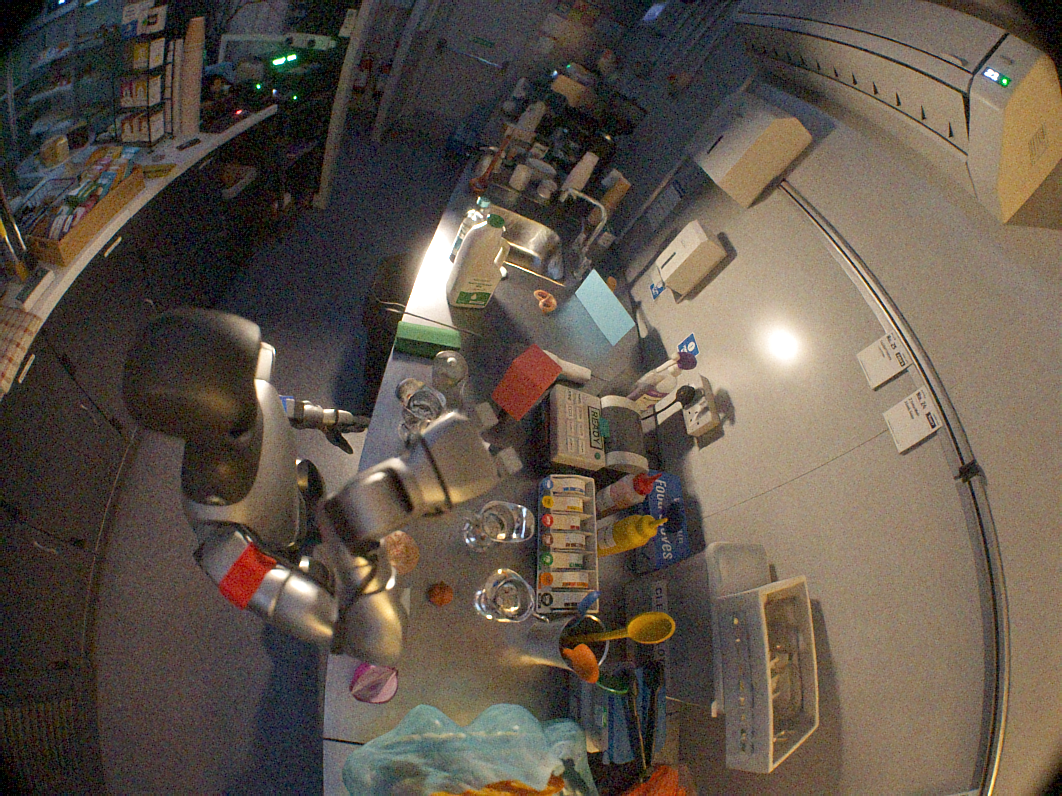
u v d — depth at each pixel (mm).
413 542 589
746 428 762
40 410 361
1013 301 197
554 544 655
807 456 596
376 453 646
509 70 2649
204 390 199
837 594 450
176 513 977
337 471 1413
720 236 953
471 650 549
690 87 1197
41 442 370
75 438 533
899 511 388
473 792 355
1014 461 196
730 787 428
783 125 608
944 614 248
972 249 266
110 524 769
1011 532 177
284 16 876
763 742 312
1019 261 170
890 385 447
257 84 882
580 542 663
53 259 327
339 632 303
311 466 767
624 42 2243
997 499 216
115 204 478
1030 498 155
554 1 1978
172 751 495
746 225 854
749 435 749
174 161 672
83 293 466
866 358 497
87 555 565
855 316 531
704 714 588
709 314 953
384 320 1276
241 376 225
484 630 577
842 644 400
